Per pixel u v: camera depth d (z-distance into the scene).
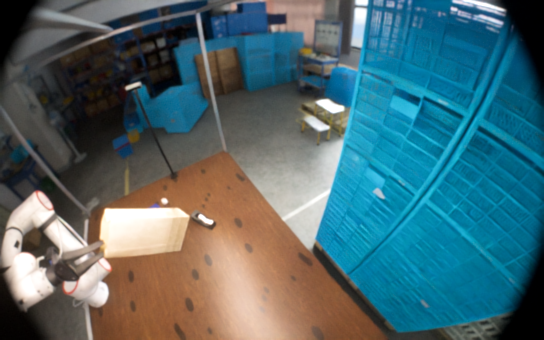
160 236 0.569
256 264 0.895
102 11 1.944
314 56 3.601
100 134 3.681
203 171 1.400
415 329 0.807
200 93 4.349
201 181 1.326
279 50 4.210
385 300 1.039
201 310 0.725
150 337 0.606
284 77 4.838
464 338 0.726
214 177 1.350
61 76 3.916
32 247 1.491
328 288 0.783
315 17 4.752
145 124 3.540
